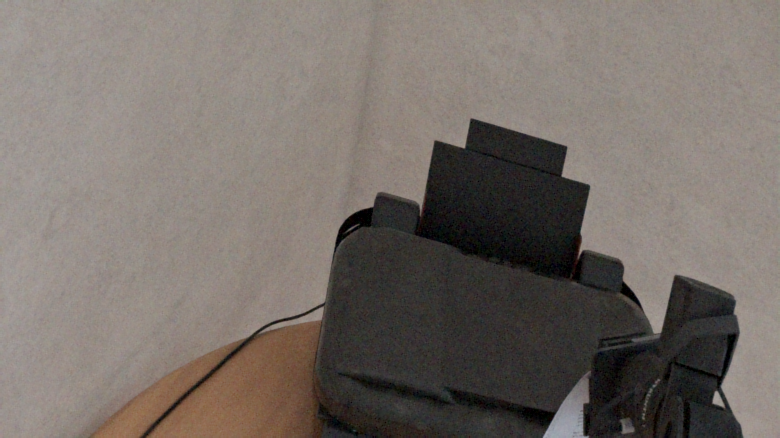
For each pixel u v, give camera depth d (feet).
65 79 3.672
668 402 3.144
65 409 4.480
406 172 6.428
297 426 4.874
